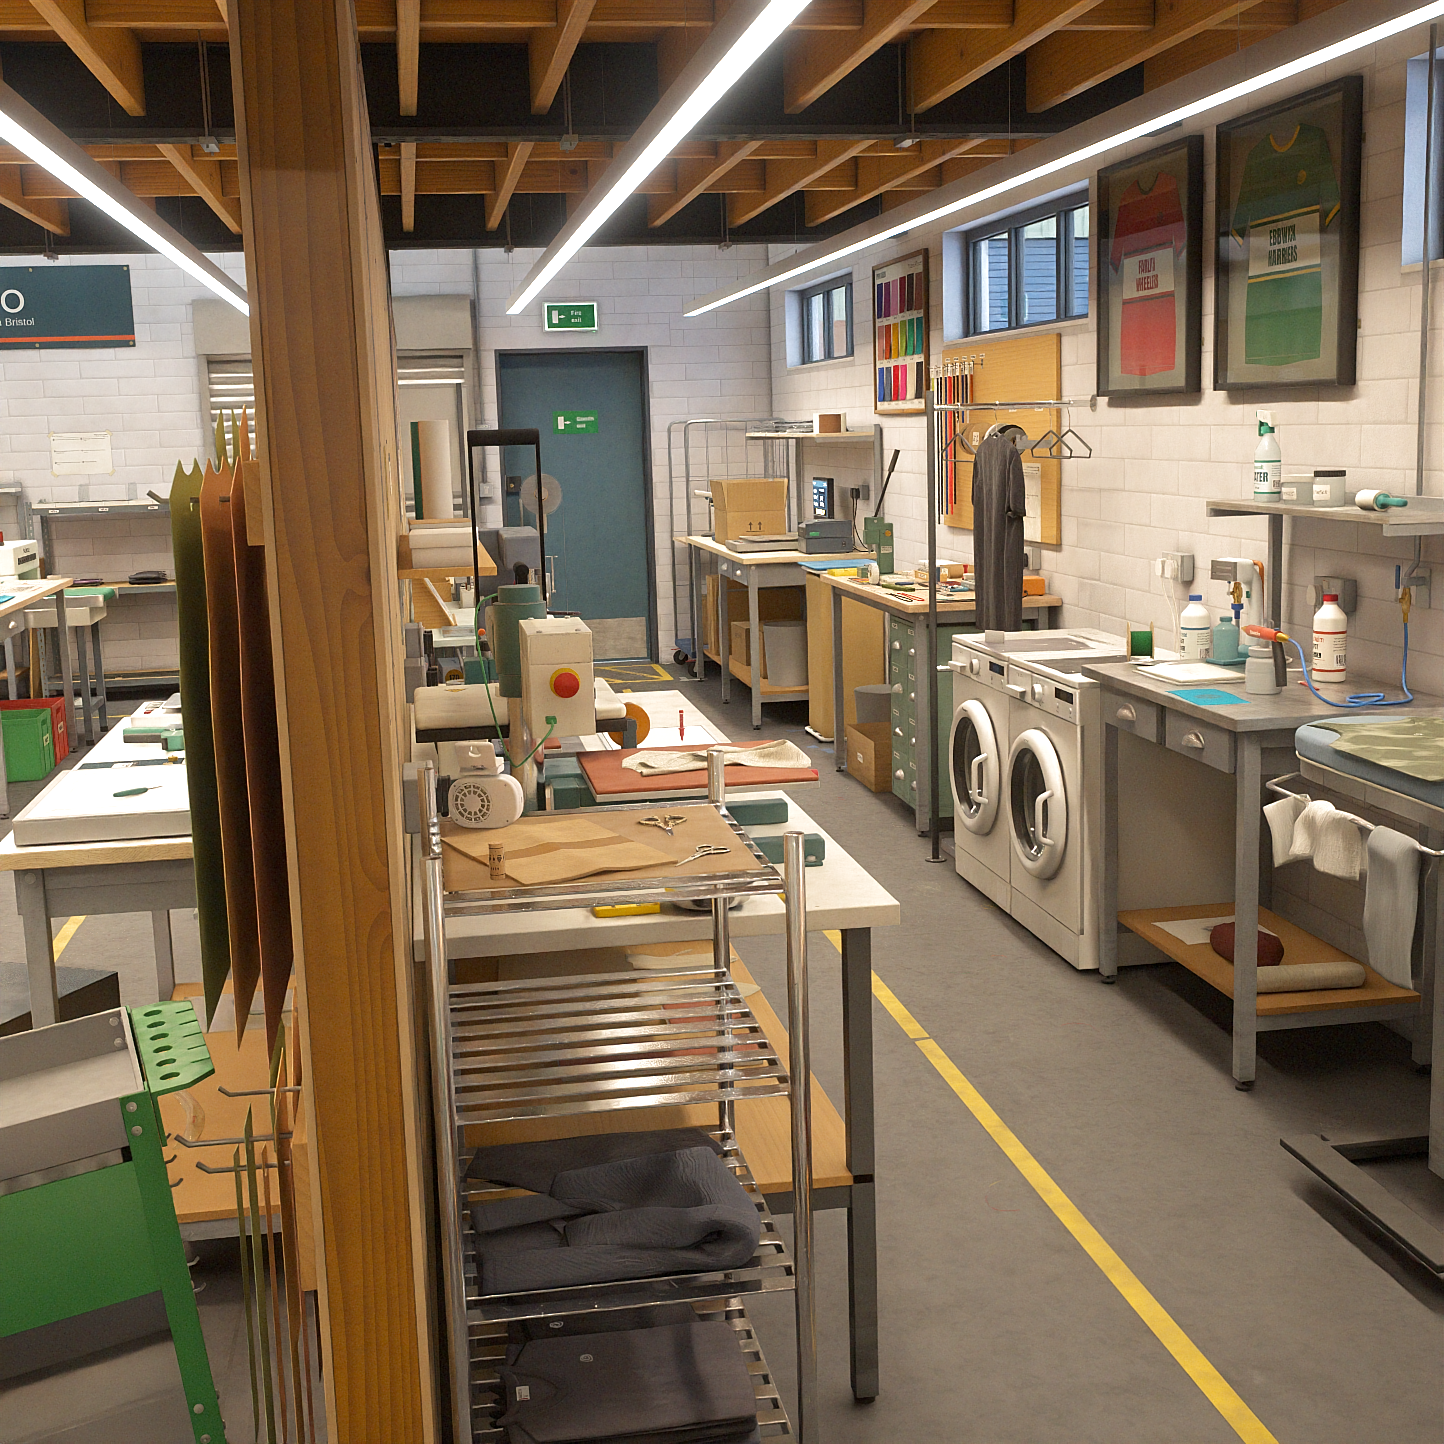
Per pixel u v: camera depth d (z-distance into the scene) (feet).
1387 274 14.795
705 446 39.854
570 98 16.929
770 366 39.825
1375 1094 14.003
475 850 7.821
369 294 7.451
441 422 14.394
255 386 6.304
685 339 39.425
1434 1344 10.273
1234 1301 10.837
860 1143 9.592
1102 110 18.656
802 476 37.283
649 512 39.883
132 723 14.420
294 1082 9.554
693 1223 7.413
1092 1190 12.439
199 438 38.060
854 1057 9.512
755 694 31.247
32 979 10.588
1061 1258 11.455
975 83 18.398
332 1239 6.814
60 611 30.799
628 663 40.574
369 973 6.682
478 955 8.992
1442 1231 11.664
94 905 10.621
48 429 37.543
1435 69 14.391
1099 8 14.952
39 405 37.436
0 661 37.237
